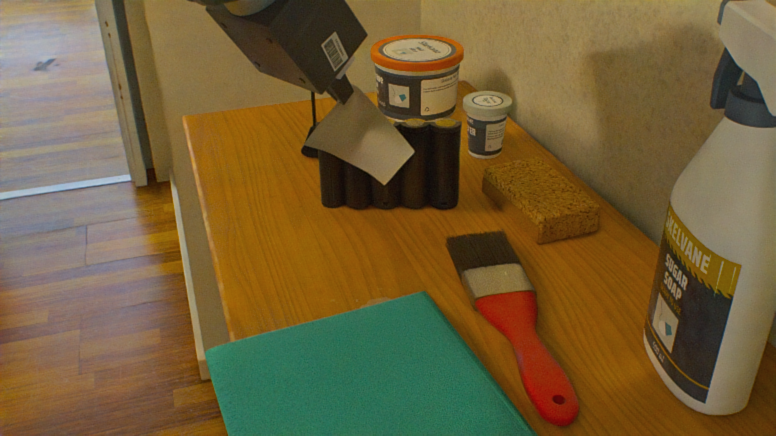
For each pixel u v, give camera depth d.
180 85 1.169
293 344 0.549
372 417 0.489
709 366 0.479
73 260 1.795
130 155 2.060
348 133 0.692
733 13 0.436
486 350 0.560
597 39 0.754
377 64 0.903
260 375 0.521
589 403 0.512
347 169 0.721
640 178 0.722
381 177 0.708
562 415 0.487
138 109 2.114
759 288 0.444
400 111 0.907
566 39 0.810
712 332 0.468
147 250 1.828
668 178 0.681
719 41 0.592
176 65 1.152
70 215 1.976
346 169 0.723
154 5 1.102
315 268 0.654
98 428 1.335
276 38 0.539
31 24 3.475
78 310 1.628
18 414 1.367
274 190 0.776
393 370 0.526
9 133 2.430
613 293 0.618
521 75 0.924
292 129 0.906
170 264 1.775
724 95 0.472
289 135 0.892
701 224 0.459
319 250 0.679
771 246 0.433
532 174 0.737
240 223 0.721
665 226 0.512
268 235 0.701
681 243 0.483
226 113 0.951
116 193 2.076
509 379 0.533
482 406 0.492
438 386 0.510
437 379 0.516
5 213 1.990
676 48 0.642
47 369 1.469
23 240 1.874
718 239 0.446
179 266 1.768
